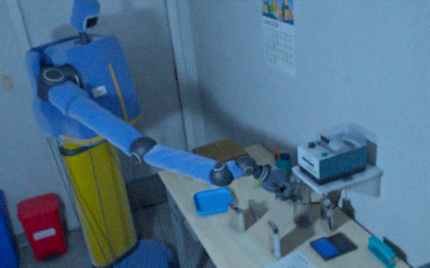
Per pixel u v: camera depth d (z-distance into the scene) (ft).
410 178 5.191
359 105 5.718
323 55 6.169
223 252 6.063
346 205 6.592
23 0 9.491
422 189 5.056
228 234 6.391
